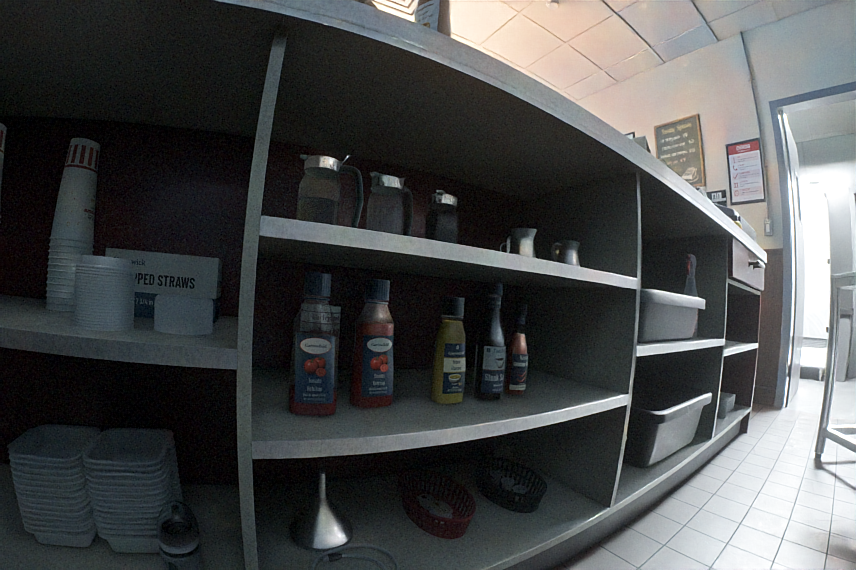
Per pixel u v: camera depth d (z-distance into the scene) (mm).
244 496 393
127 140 643
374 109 642
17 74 372
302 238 427
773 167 1921
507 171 903
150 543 447
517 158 809
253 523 396
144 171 666
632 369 751
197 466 718
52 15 285
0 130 312
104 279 372
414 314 965
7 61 331
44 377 555
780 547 574
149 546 447
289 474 817
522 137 696
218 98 588
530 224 1101
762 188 2014
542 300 1037
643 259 1483
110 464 422
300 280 834
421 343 975
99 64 420
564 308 957
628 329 766
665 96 2825
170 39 402
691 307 990
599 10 2418
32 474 351
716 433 1151
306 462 837
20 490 337
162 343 364
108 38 366
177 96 564
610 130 656
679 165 2728
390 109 639
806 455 1030
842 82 1301
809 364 2684
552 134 661
